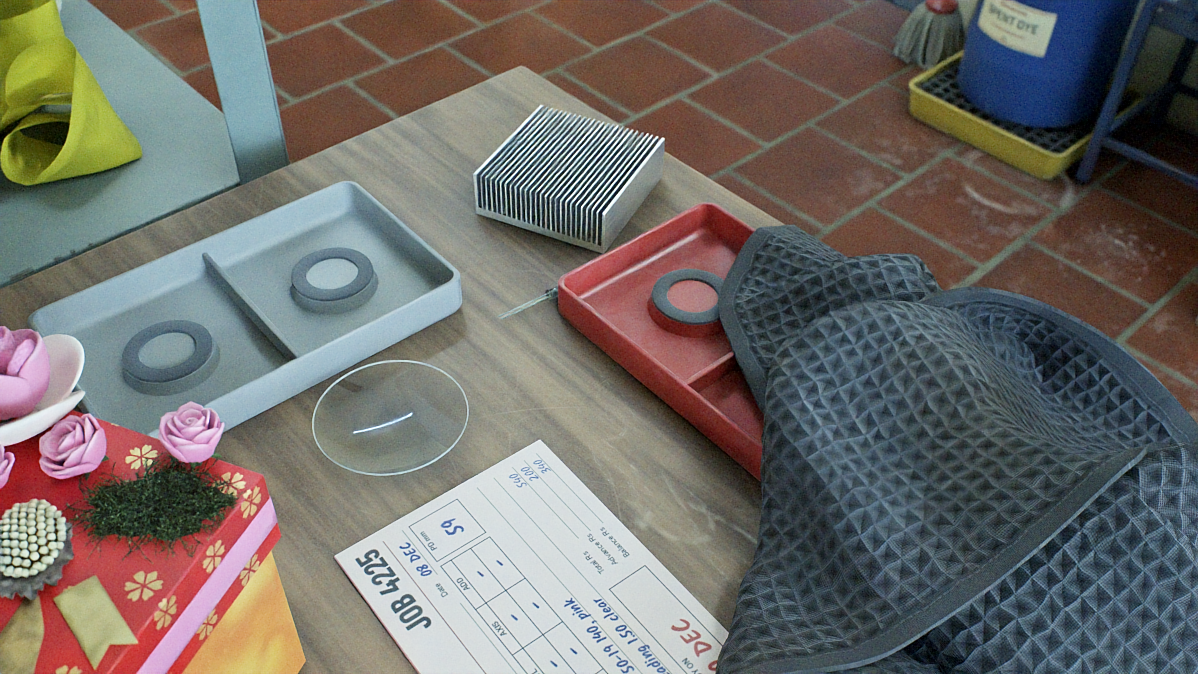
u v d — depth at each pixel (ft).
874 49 8.620
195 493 1.087
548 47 8.545
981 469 1.368
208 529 1.065
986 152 7.570
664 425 1.657
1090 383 1.669
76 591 1.010
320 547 1.485
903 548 1.323
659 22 8.889
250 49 2.116
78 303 1.748
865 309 1.549
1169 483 1.282
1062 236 6.925
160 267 1.813
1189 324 6.344
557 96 2.335
